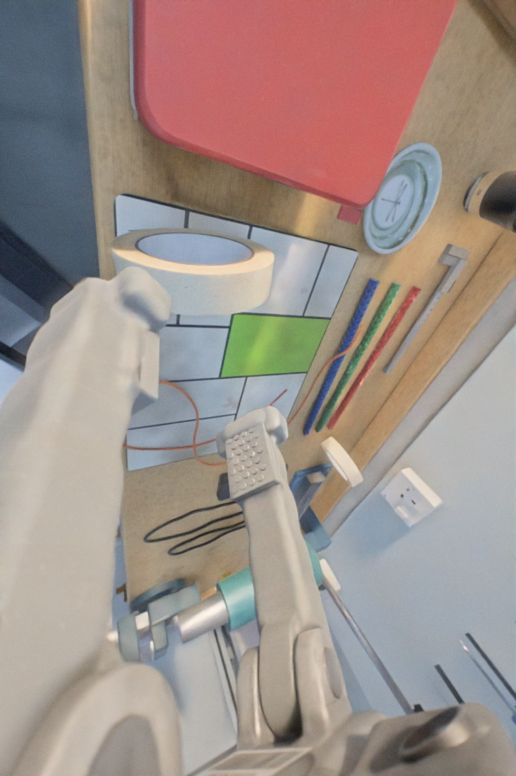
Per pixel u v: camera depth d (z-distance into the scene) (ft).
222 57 0.416
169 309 0.264
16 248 2.309
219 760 0.198
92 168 0.621
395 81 0.536
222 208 0.775
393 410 2.000
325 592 2.697
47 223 2.790
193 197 0.729
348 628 2.613
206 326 0.978
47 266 2.499
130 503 1.469
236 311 0.582
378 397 1.964
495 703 1.602
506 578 1.502
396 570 2.099
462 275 1.476
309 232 0.936
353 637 2.566
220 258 0.757
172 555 2.086
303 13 0.424
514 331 1.381
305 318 1.161
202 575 2.772
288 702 0.215
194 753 4.588
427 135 0.902
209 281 0.515
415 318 1.539
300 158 0.549
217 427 1.364
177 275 0.500
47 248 2.912
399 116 0.580
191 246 0.739
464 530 1.662
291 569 0.294
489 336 1.524
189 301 0.533
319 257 1.001
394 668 2.196
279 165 0.540
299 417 1.666
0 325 2.289
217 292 0.534
